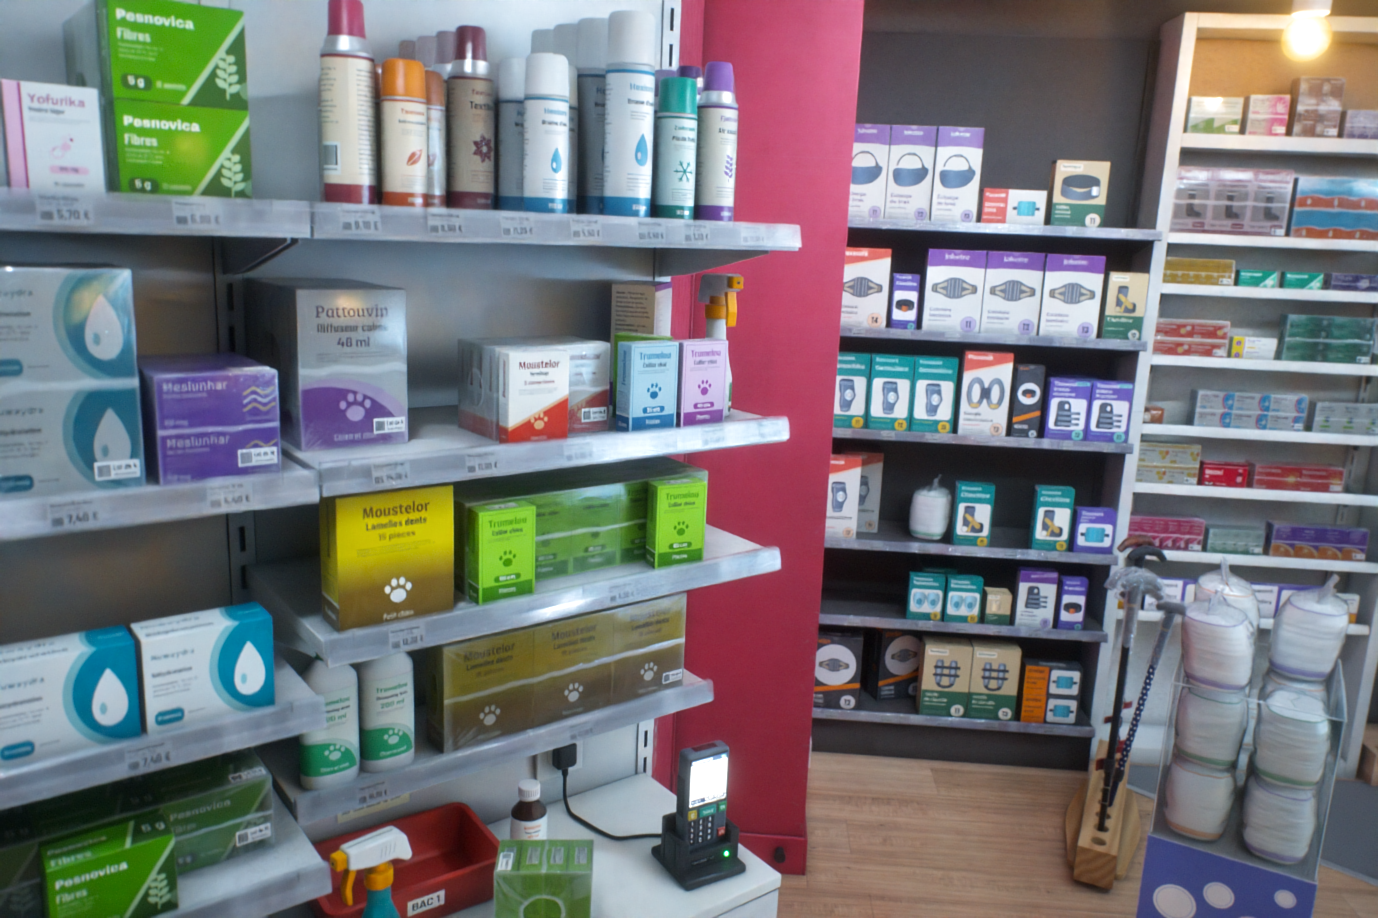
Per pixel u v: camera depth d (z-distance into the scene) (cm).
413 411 139.4
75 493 94.3
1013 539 362.4
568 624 146.0
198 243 122.6
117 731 100.5
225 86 95.3
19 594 118.5
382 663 130.7
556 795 170.5
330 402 114.2
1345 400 360.5
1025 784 354.8
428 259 139.8
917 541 355.1
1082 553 349.1
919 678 368.0
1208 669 219.7
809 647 286.2
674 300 216.2
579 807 168.5
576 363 127.6
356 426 116.4
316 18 125.7
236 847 116.2
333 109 104.2
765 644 286.8
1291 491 350.8
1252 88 341.9
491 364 121.7
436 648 136.6
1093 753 373.1
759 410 273.5
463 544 124.1
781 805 296.6
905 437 344.0
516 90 119.5
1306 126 329.3
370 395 116.7
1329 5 289.0
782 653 287.1
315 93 127.2
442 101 114.3
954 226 327.5
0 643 118.3
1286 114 329.0
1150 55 340.9
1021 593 353.3
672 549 138.2
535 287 150.3
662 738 253.7
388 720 132.0
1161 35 340.0
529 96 115.4
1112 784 318.3
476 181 118.4
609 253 156.7
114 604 124.7
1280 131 330.0
